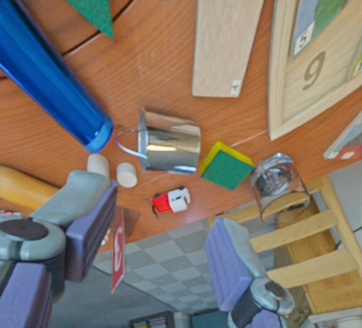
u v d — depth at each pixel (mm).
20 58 237
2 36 231
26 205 371
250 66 295
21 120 317
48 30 264
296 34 276
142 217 501
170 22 261
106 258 2048
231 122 343
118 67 278
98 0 235
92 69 279
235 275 62
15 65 239
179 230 1815
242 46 273
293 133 378
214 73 283
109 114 312
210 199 481
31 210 444
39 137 332
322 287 1333
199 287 3118
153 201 437
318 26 278
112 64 276
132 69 280
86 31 262
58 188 390
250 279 61
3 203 426
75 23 260
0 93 300
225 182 414
